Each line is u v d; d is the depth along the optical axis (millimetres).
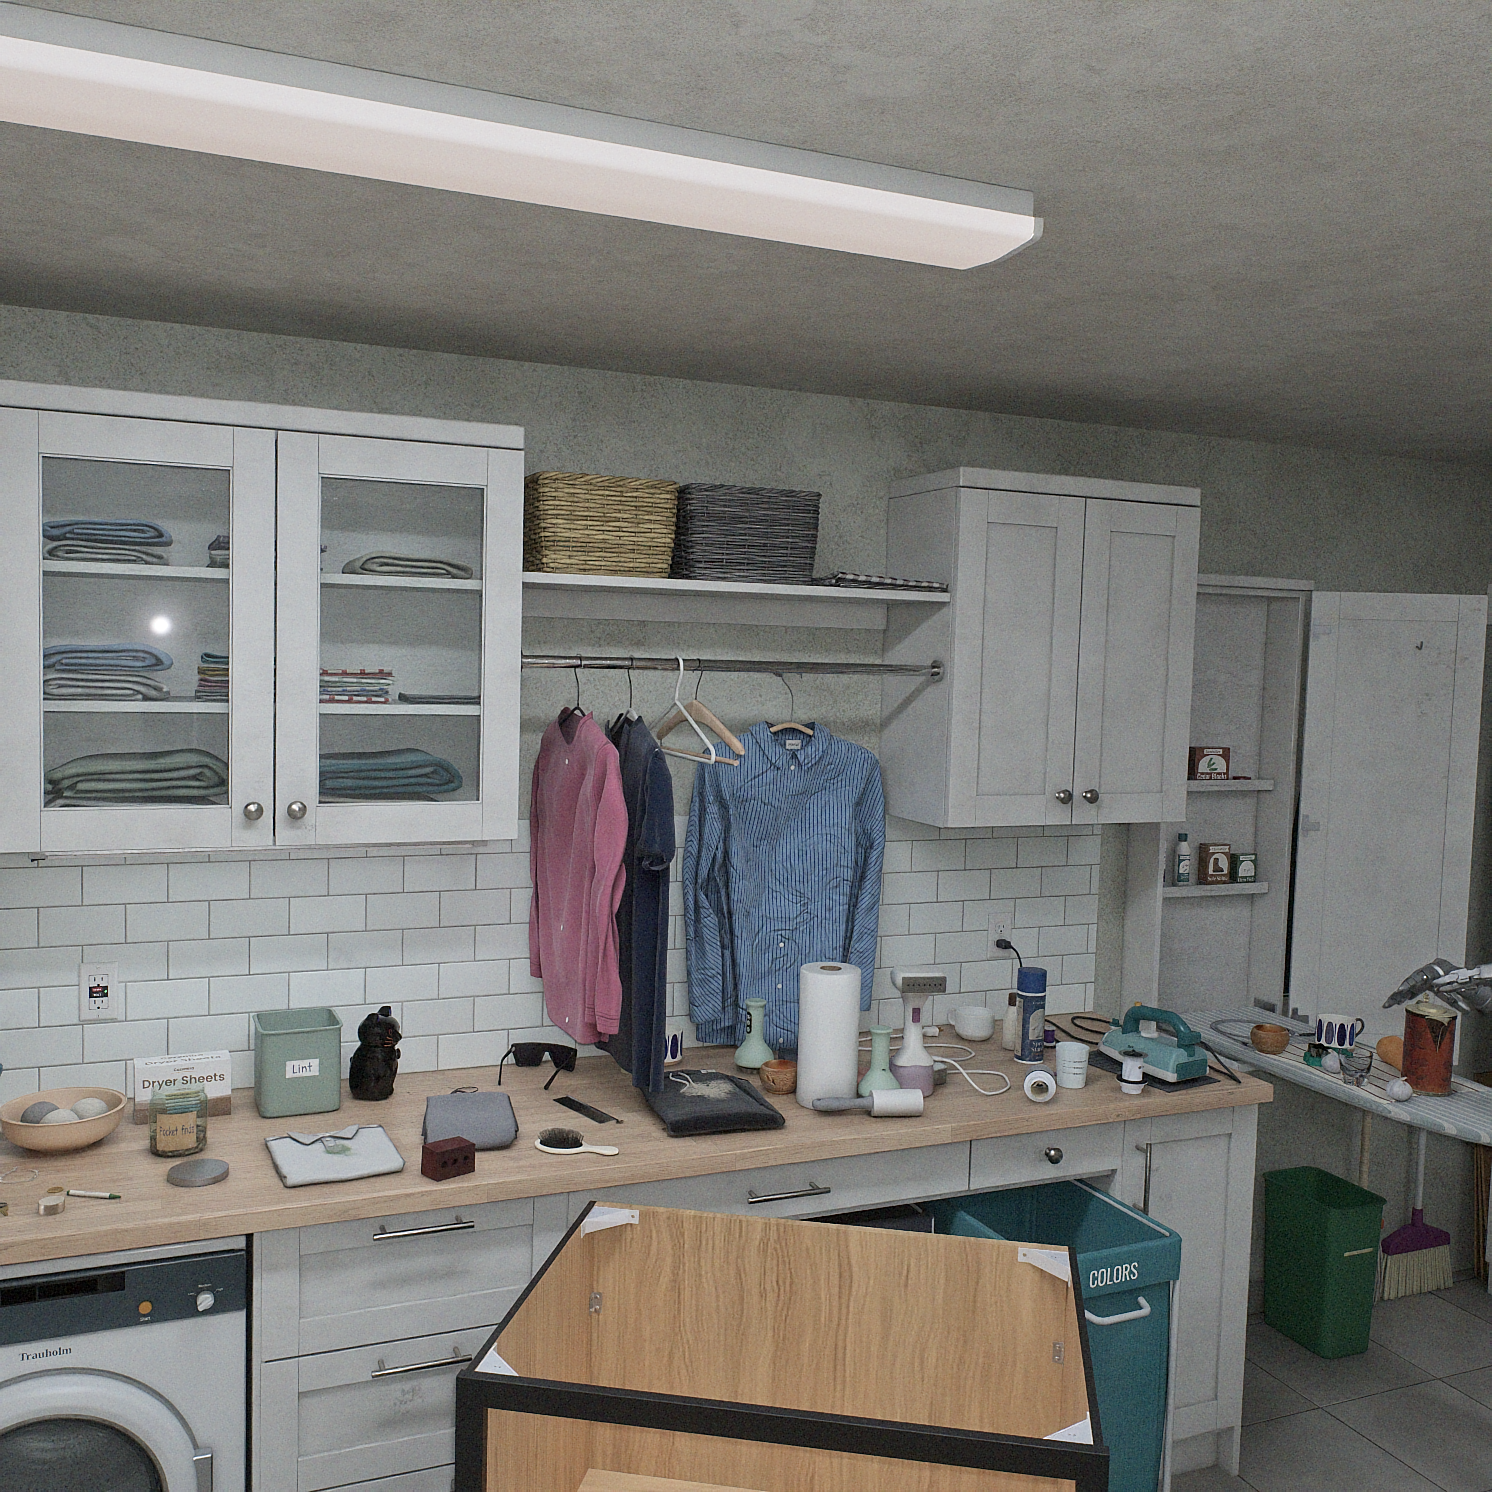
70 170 1827
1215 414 3372
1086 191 1795
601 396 3050
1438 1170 4242
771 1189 2662
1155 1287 2762
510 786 2699
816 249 2088
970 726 3094
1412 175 1703
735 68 1447
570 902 2774
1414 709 3655
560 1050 3042
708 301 2418
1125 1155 2989
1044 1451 1718
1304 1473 3203
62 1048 2719
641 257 2158
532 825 3004
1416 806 3670
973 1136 2782
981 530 3068
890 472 3339
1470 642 3625
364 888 2922
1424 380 2906
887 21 1329
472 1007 3030
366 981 2937
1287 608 3736
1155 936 3590
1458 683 3635
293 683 2529
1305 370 2841
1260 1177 3963
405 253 2173
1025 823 3170
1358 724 3674
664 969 2677
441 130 1489
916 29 1344
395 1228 2386
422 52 1429
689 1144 2607
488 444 2637
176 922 2783
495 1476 1961
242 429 2464
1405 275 2136
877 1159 2749
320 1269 2349
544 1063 3086
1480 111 1502
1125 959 3699
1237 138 1599
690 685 3180
